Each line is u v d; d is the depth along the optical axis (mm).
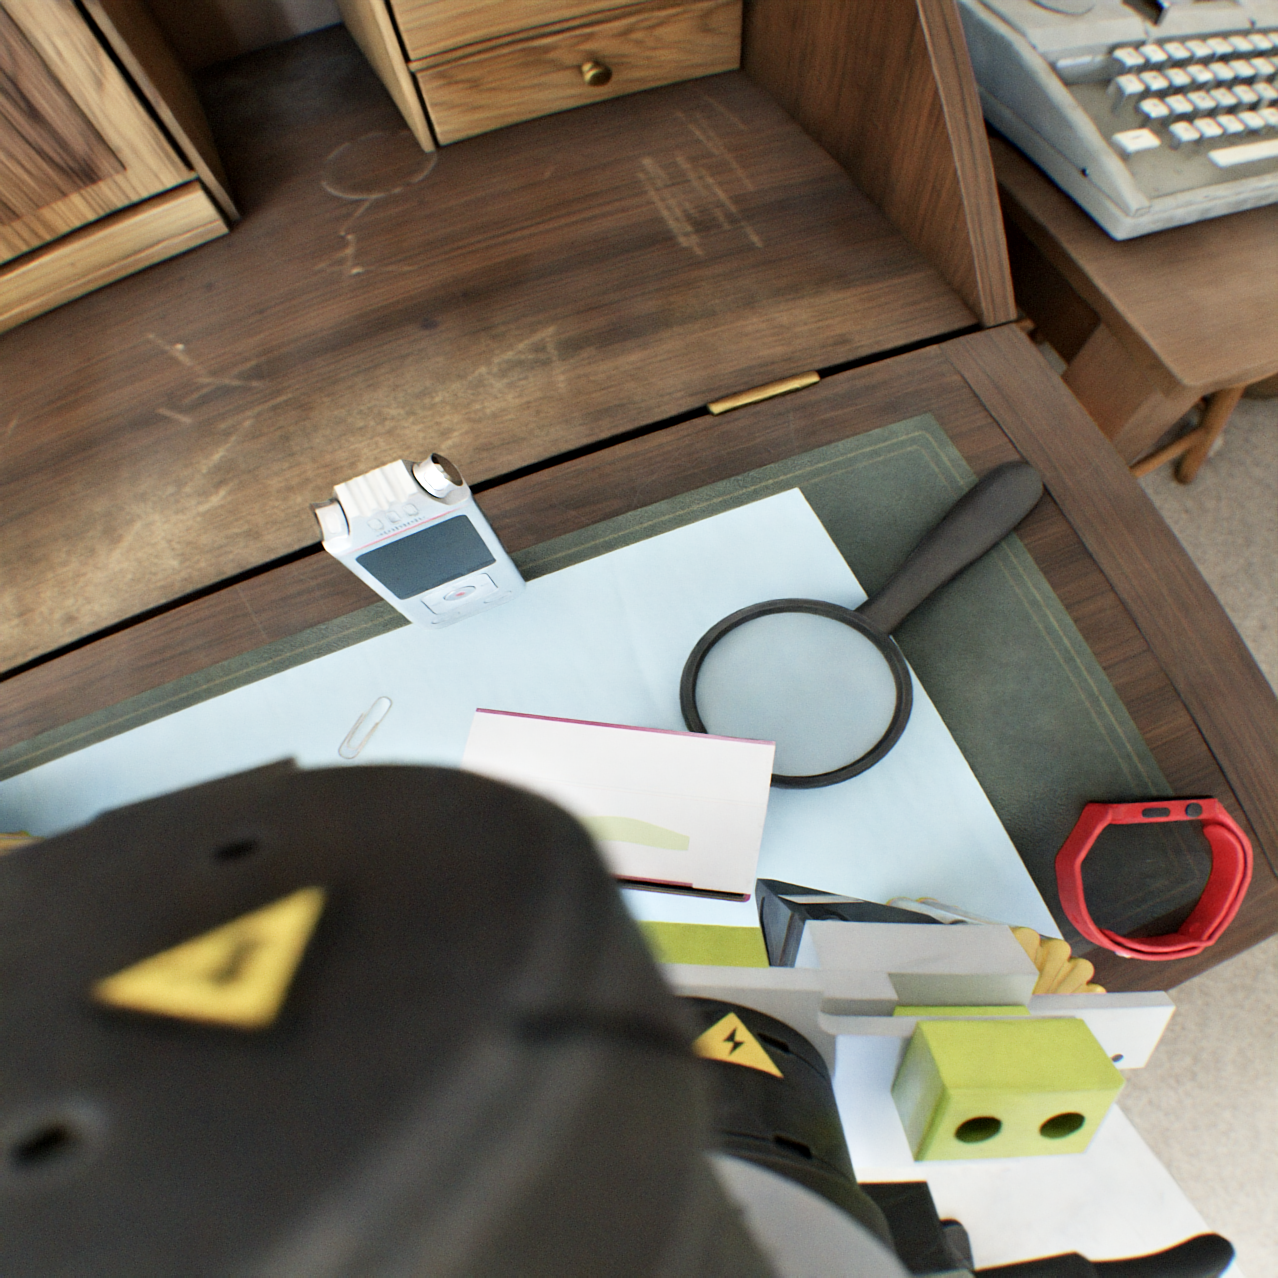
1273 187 421
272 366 418
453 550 303
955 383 396
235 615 385
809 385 397
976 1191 363
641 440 396
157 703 376
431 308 421
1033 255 532
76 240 405
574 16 385
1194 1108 951
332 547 270
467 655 374
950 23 302
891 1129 151
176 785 366
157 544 396
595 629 374
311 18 486
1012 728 355
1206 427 1011
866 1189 119
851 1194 103
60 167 350
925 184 377
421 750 365
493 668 372
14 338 438
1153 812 310
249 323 427
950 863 342
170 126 365
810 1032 144
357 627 380
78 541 400
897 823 347
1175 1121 948
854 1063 146
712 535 382
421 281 427
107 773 369
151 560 394
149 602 389
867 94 370
